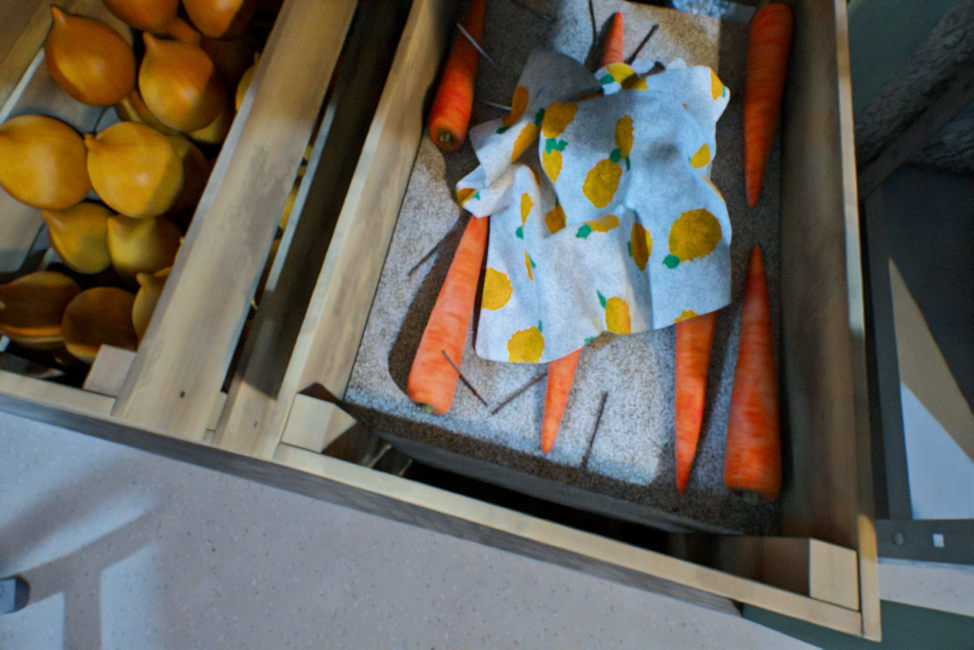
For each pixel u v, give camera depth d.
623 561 0.226
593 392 0.321
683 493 0.299
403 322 0.338
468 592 0.573
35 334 0.436
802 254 0.324
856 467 0.238
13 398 0.533
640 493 0.300
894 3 0.437
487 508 0.234
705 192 0.300
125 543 0.595
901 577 0.572
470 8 0.416
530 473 0.305
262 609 0.570
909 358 0.556
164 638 0.561
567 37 0.424
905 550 0.499
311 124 0.396
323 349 0.280
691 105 0.351
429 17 0.361
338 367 0.307
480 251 0.341
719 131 0.389
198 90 0.429
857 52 0.482
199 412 0.310
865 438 0.243
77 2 0.483
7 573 0.586
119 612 0.571
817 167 0.324
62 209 0.431
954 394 0.542
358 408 0.319
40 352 0.498
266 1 0.562
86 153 0.428
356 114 0.479
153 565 0.587
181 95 0.422
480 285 0.347
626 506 0.326
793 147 0.364
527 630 0.559
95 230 0.473
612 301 0.308
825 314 0.286
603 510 0.406
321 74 0.400
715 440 0.309
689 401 0.301
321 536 0.595
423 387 0.292
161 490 0.615
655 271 0.322
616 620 0.562
